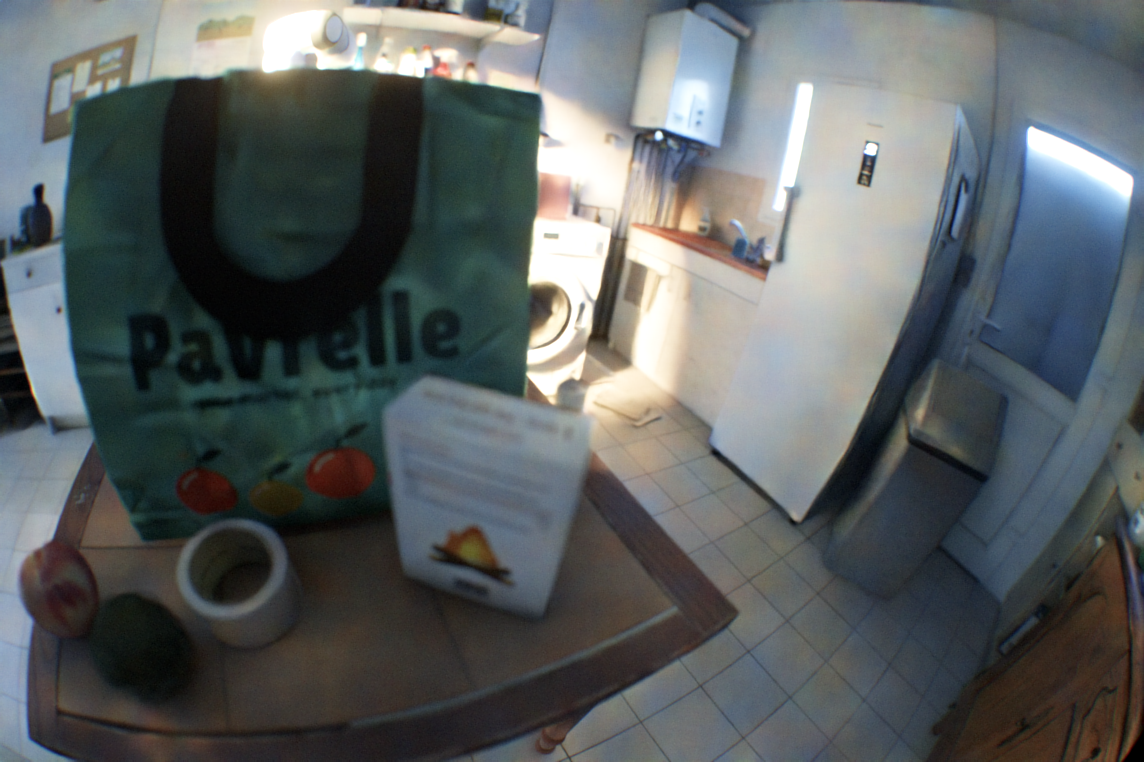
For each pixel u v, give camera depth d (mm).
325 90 243
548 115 2045
